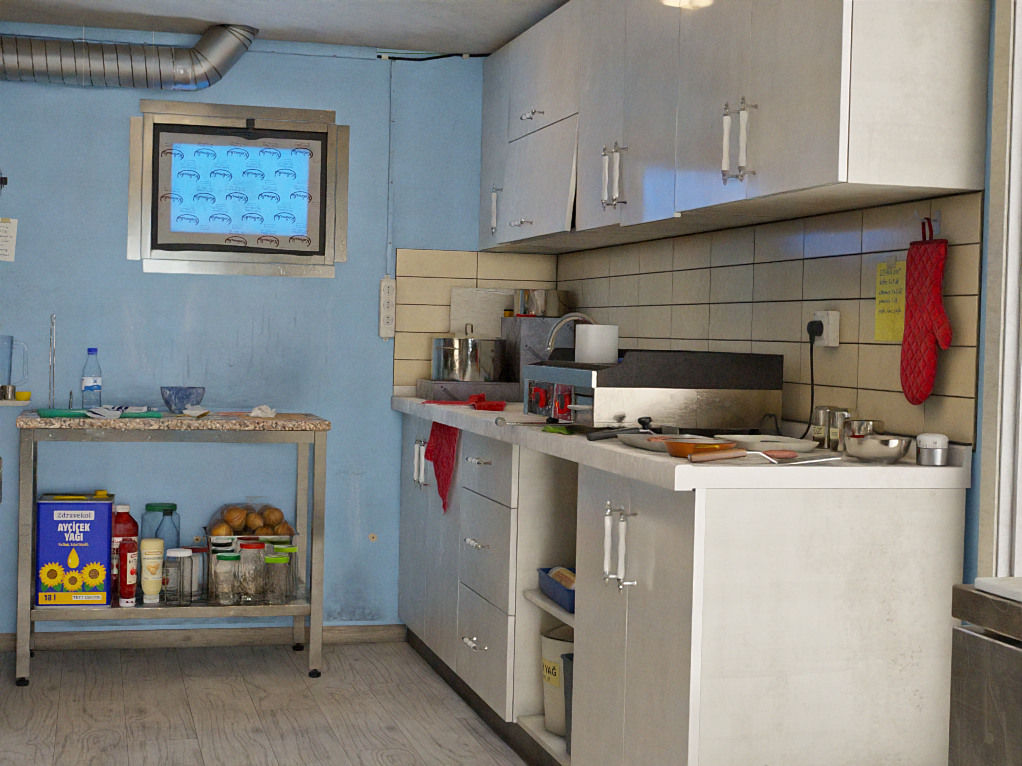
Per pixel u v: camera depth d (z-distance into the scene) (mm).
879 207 3508
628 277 5155
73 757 4186
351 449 5791
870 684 3082
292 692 4997
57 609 5007
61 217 5513
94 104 5529
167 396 5370
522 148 5285
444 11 5226
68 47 5331
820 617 3051
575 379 3843
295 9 5225
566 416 3981
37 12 5307
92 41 5520
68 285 5526
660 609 3153
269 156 5676
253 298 5686
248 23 5423
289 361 5725
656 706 3165
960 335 3170
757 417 3827
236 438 5127
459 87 5850
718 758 3007
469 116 5862
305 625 5769
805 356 3859
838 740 3068
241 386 5685
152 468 5616
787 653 3036
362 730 4544
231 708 4767
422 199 5828
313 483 5197
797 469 3029
